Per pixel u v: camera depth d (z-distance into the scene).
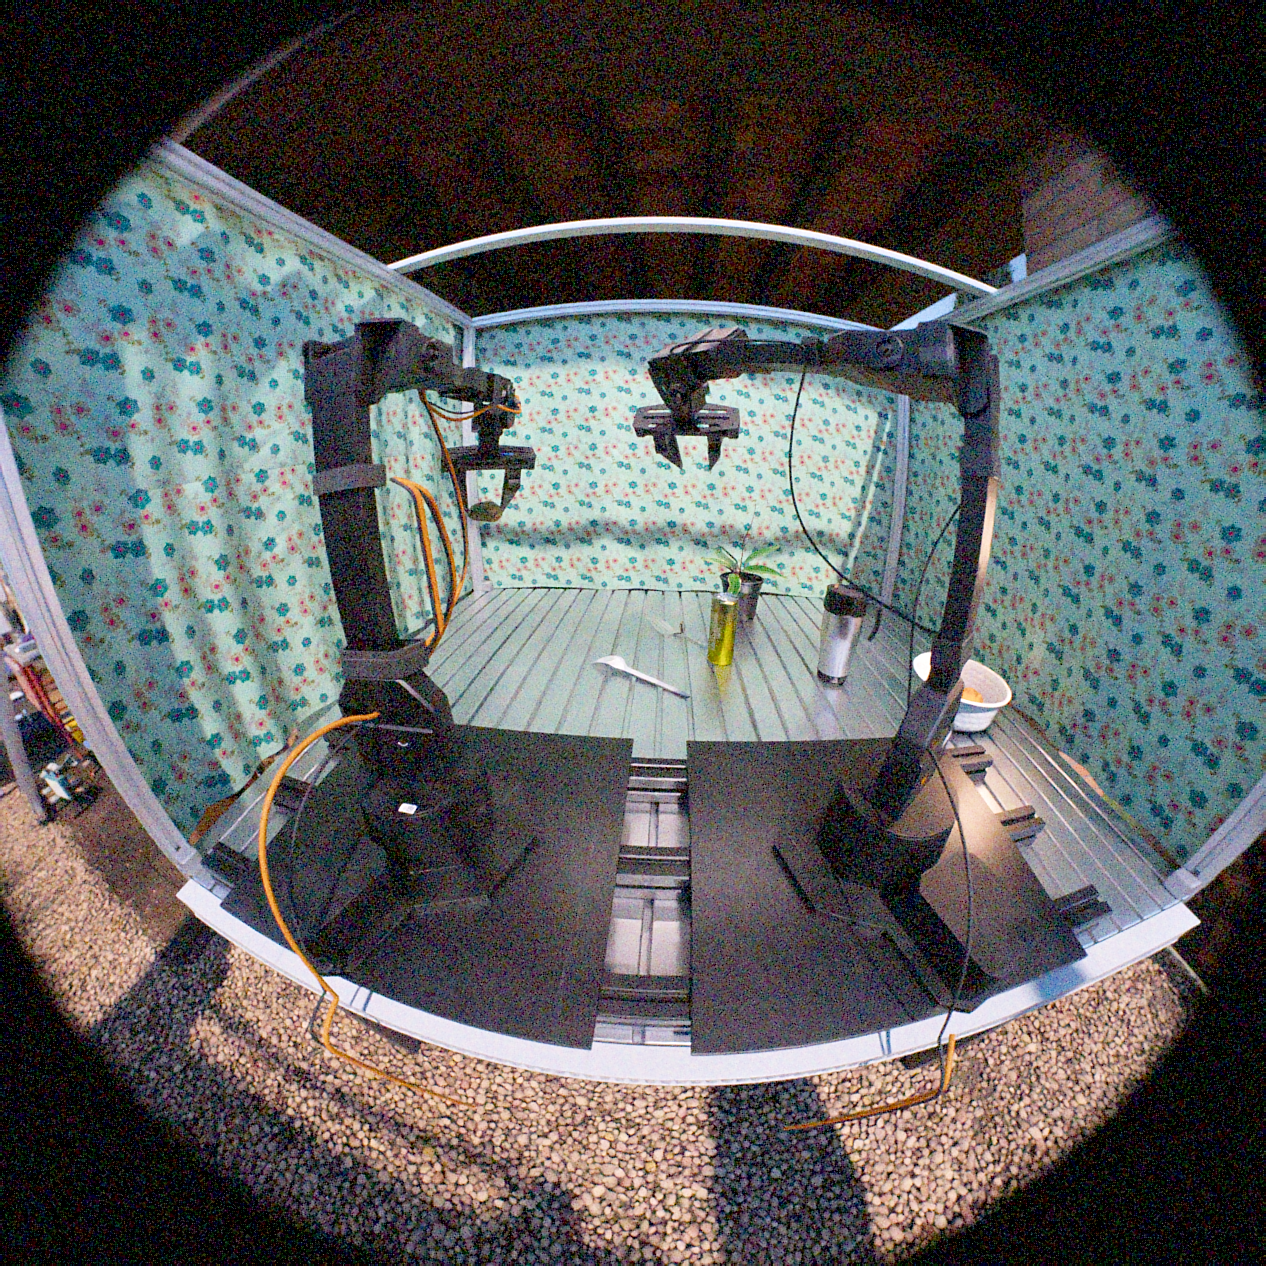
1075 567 0.451
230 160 0.394
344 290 0.504
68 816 0.780
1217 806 0.169
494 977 0.233
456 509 1.165
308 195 0.651
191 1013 0.450
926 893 0.227
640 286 2.356
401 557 0.911
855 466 1.089
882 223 1.188
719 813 0.407
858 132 0.619
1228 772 0.165
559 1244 0.252
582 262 2.097
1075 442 0.401
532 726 0.632
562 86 0.481
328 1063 0.495
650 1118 0.508
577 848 0.365
